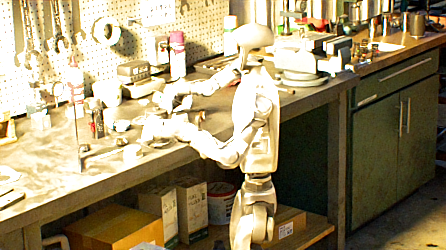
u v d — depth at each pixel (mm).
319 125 3996
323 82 3545
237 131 2565
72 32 3347
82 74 3425
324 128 3982
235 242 2771
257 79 2703
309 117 4021
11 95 3172
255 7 4317
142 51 3667
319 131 4005
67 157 2796
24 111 3232
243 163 2753
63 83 3357
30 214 2399
